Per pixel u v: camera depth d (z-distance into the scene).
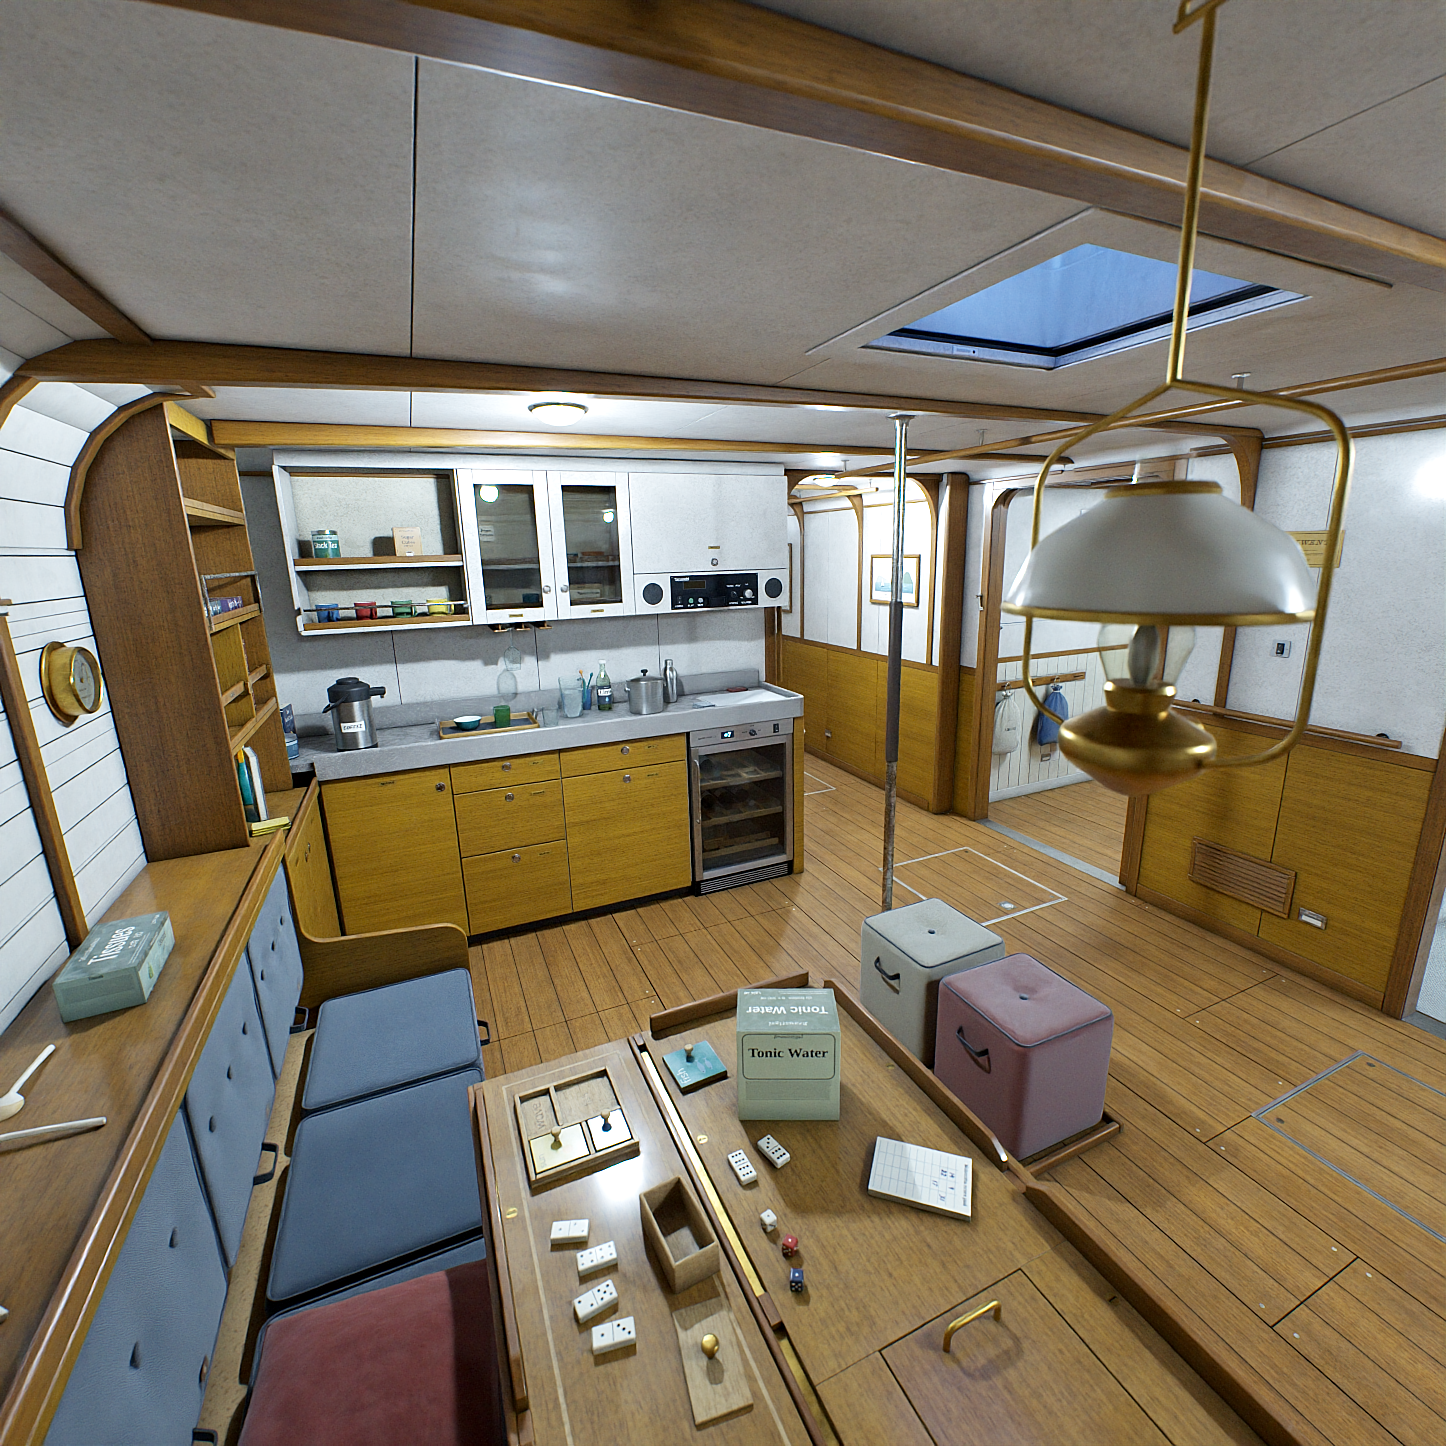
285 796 2.476
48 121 0.622
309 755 2.698
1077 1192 1.810
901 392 1.856
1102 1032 1.899
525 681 3.325
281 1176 1.529
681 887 3.367
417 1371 0.965
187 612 1.721
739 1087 1.157
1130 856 3.313
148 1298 0.853
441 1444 0.895
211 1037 1.192
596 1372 0.812
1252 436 2.563
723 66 0.513
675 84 0.526
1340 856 2.531
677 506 3.136
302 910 2.091
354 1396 0.934
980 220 0.874
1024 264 1.000
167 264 0.936
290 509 2.684
